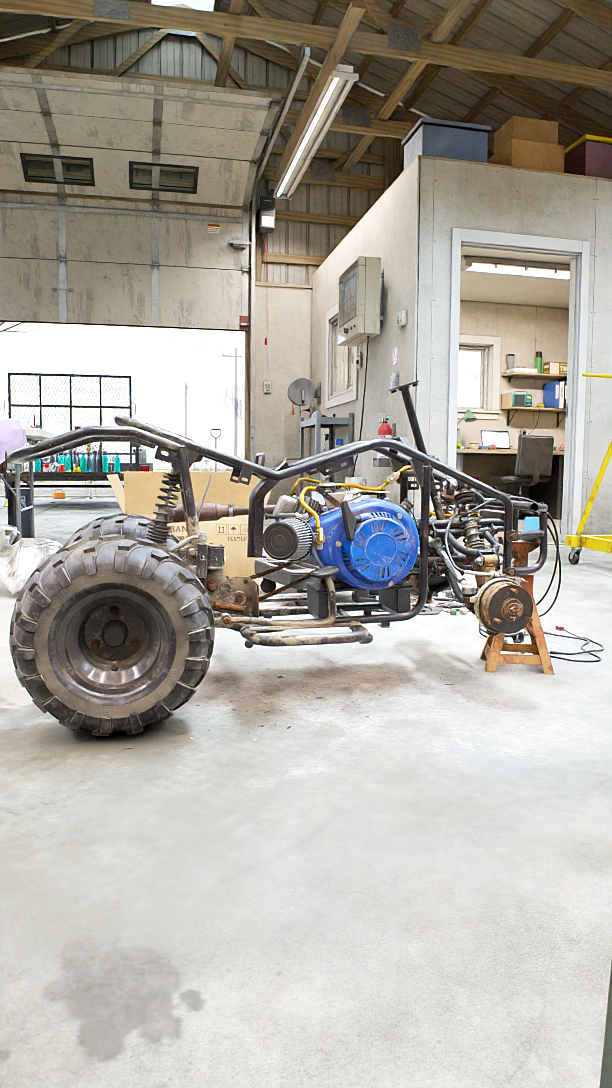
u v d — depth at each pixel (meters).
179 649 1.356
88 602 1.331
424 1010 0.686
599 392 5.144
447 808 1.115
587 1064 0.617
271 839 1.017
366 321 5.340
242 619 1.663
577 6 5.525
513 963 0.754
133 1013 0.678
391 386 5.149
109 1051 0.630
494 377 8.264
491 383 8.290
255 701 1.629
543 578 3.537
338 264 6.683
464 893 0.886
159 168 6.792
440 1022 0.670
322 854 0.978
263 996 0.705
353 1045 0.642
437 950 0.777
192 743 1.373
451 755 1.327
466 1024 0.668
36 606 1.297
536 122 5.098
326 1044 0.643
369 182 7.877
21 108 5.733
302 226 7.844
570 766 1.275
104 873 0.922
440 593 3.083
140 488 3.322
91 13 4.794
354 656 2.032
